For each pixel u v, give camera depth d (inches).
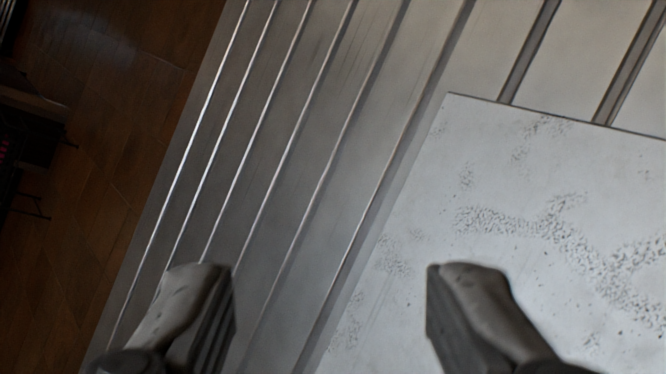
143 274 27.08
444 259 13.41
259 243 20.39
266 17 23.92
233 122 23.94
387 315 14.32
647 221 10.25
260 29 24.07
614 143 11.03
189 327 3.62
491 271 3.96
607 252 10.65
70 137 139.33
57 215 132.14
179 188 26.34
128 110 112.56
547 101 13.02
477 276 3.86
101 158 118.06
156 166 95.69
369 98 17.73
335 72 19.37
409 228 14.45
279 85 22.22
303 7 21.90
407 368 13.47
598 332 10.43
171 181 27.17
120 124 114.16
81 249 114.17
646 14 11.78
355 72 18.55
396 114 16.65
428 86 16.09
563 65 12.93
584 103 12.33
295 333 17.75
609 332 10.29
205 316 3.75
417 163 14.76
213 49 27.10
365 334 14.73
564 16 13.21
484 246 12.67
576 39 12.84
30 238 145.25
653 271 9.98
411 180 14.78
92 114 130.08
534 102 13.27
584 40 12.68
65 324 110.94
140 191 98.35
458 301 3.66
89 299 104.47
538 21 13.79
